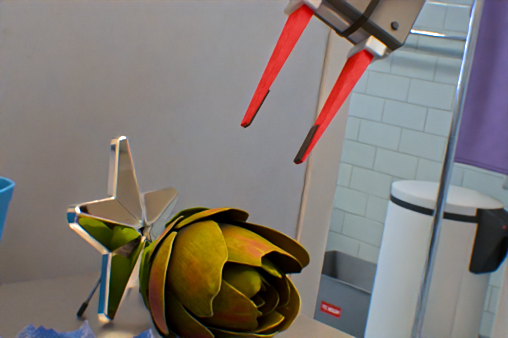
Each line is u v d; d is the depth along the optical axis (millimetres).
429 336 2562
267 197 1059
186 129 933
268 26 993
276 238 580
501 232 2453
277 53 630
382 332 2638
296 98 1058
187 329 536
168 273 531
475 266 2519
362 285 3488
